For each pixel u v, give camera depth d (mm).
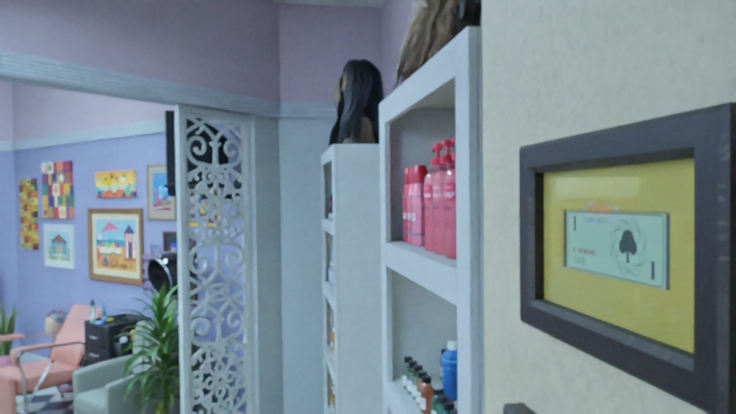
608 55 363
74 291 6000
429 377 1453
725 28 270
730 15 267
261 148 4106
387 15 4136
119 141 5442
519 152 448
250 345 4080
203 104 3651
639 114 334
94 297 5778
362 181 3067
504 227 530
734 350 250
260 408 4112
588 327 356
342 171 3048
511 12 507
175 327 3913
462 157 1004
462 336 1020
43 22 2873
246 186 4045
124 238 5429
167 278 4675
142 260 5246
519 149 449
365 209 3074
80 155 5853
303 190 4298
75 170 5918
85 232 5841
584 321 364
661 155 289
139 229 5238
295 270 4302
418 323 1773
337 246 3053
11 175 6699
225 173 3900
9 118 6680
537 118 461
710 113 254
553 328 399
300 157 4288
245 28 3969
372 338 3098
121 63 3217
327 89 4310
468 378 992
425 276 1261
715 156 251
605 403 373
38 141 6314
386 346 1708
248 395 4081
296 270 4304
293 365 4317
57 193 6077
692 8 291
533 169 429
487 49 563
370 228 3081
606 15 365
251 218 4081
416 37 1419
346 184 3053
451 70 1058
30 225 6446
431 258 1229
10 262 6720
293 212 4289
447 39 1365
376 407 3111
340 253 3057
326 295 3574
